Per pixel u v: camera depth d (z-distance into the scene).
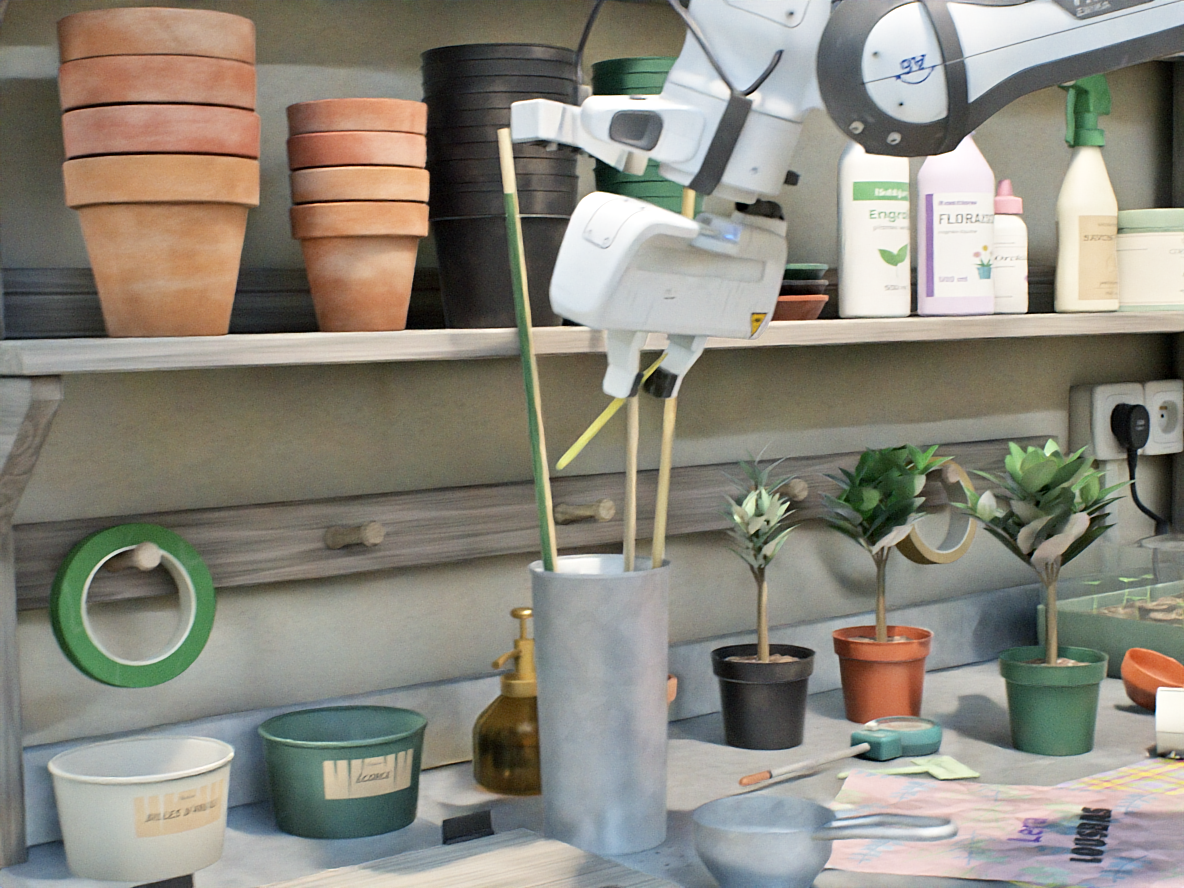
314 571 1.418
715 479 1.661
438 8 1.512
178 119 1.174
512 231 1.231
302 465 1.455
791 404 1.771
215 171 1.190
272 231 1.430
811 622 1.756
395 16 1.487
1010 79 0.995
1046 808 1.335
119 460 1.362
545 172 1.358
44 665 1.335
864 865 1.210
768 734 1.536
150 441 1.376
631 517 1.308
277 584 1.446
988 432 1.946
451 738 1.511
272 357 1.185
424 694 1.493
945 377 1.901
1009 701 1.522
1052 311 1.945
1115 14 0.991
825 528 1.807
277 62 1.426
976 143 1.914
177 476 1.391
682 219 1.091
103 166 1.176
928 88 0.986
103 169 1.176
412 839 1.299
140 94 1.168
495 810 1.371
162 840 1.214
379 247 1.281
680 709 1.659
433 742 1.500
